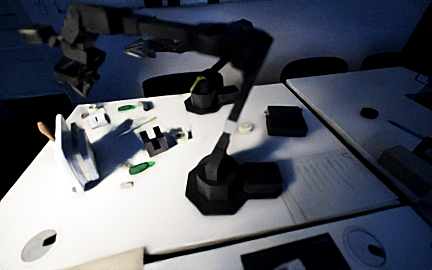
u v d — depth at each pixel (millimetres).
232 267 415
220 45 264
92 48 411
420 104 854
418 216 486
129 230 492
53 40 378
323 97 932
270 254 431
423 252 424
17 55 1931
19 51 1912
